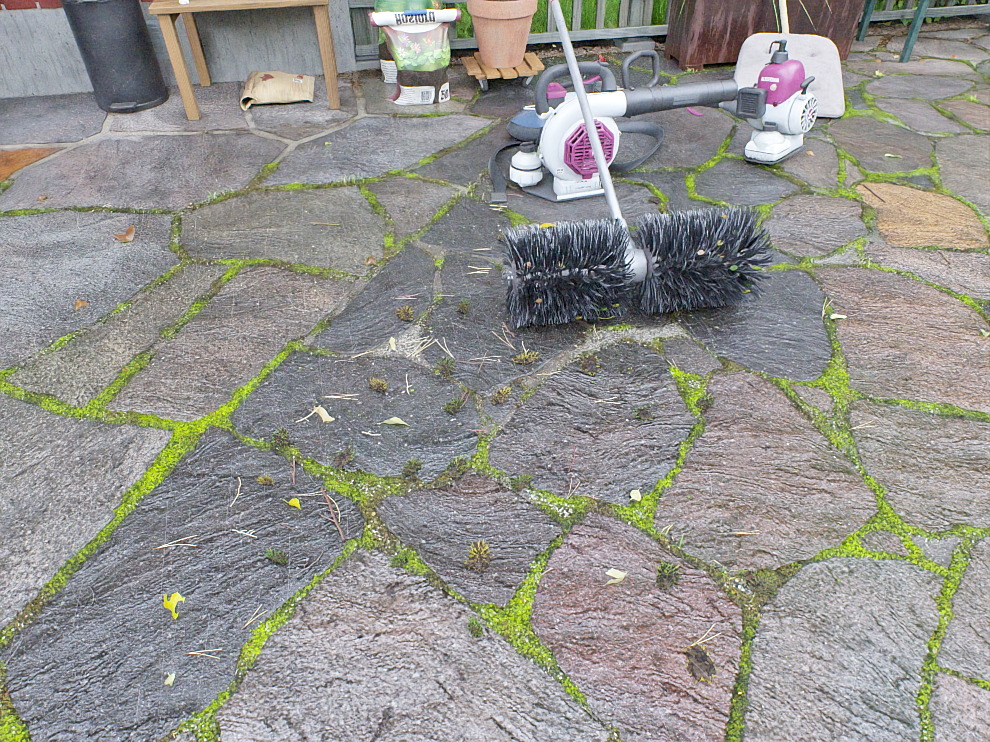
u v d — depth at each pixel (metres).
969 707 1.024
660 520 1.284
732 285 1.704
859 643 1.102
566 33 2.086
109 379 1.597
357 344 1.690
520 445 1.429
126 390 1.571
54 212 2.218
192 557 1.232
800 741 0.990
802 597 1.164
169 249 2.036
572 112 2.076
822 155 2.500
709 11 3.051
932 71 3.188
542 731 1.005
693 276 1.689
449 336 1.710
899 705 1.028
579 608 1.153
